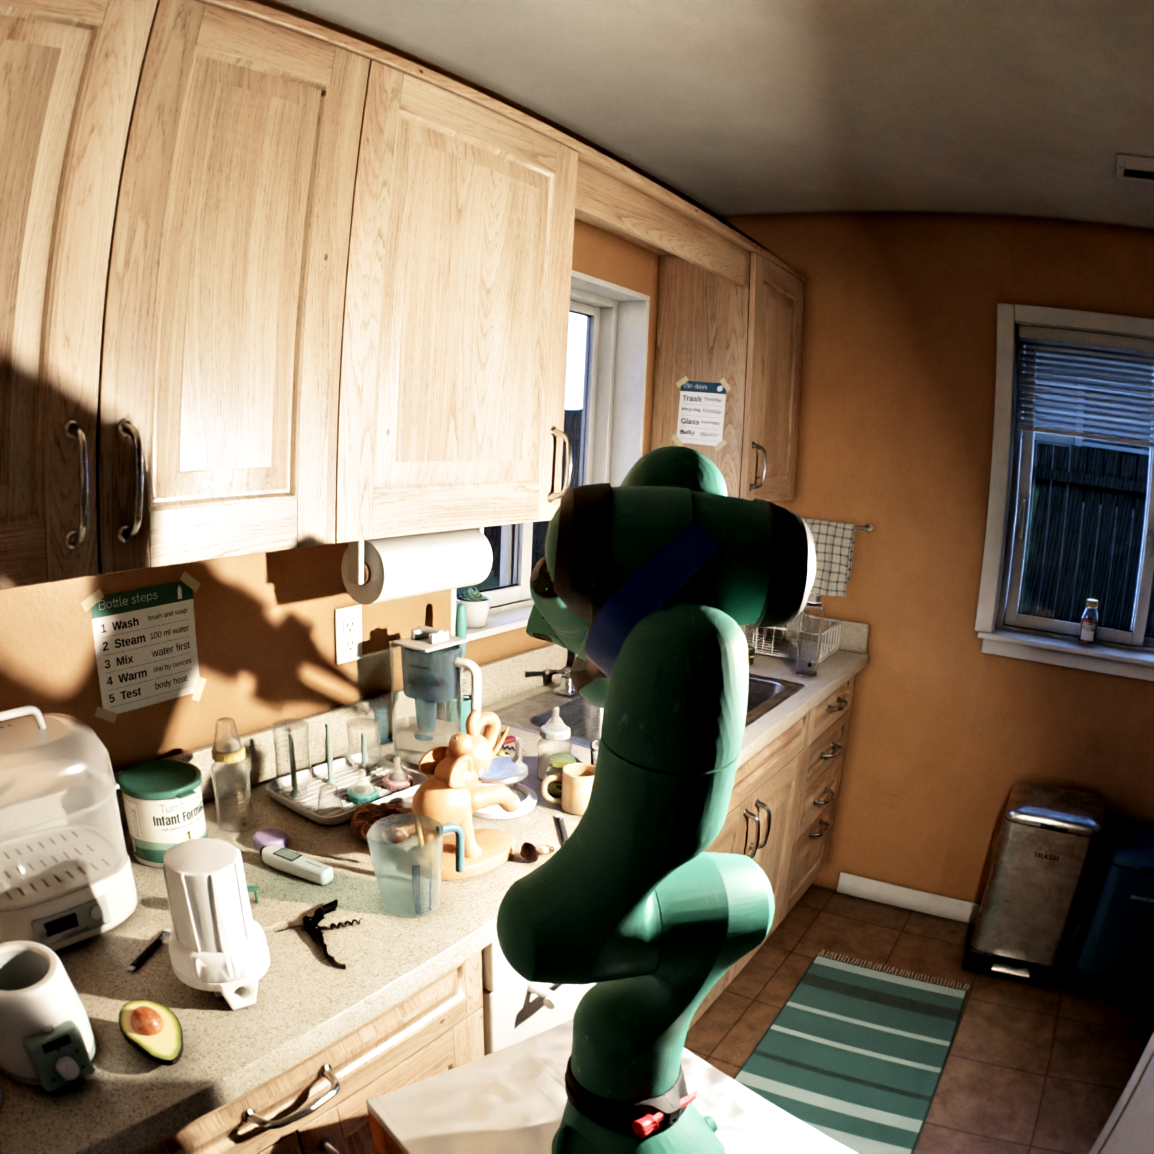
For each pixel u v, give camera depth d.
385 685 1.753
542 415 1.544
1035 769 2.440
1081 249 2.101
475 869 1.211
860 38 1.266
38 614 1.069
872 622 2.695
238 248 0.936
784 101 1.649
